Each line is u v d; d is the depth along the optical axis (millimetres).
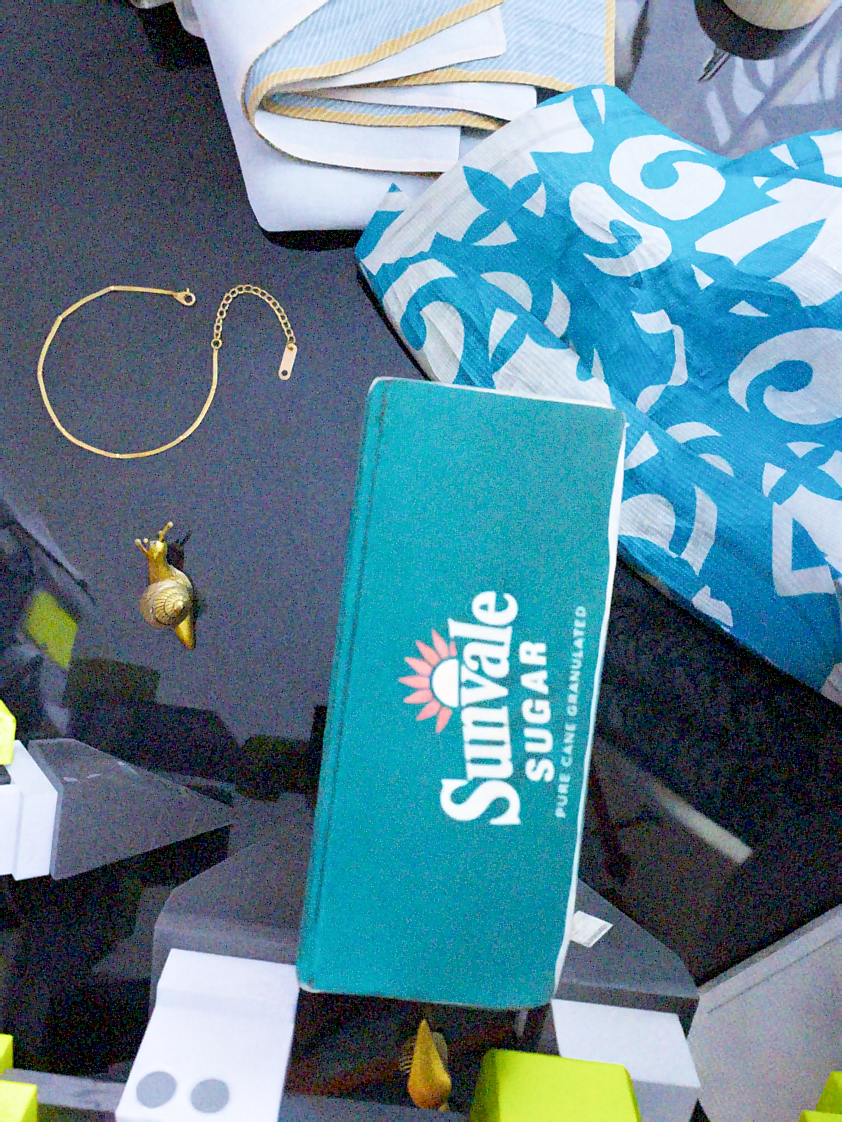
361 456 124
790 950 288
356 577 122
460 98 283
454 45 280
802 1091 285
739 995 286
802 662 284
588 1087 123
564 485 123
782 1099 284
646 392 292
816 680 285
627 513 295
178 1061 127
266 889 158
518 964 120
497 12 281
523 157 269
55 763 243
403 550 122
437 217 281
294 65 267
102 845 225
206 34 286
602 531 124
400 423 123
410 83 284
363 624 121
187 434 297
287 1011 136
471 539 122
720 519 284
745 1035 286
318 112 287
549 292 282
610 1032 140
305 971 119
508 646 121
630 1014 144
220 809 259
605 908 172
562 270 276
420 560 122
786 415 291
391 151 290
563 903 120
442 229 282
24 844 214
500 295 286
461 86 283
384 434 123
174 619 279
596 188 272
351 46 277
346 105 288
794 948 289
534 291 283
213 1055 129
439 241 284
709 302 279
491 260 282
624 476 294
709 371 292
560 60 291
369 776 120
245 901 153
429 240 284
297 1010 147
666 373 292
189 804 248
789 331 277
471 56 281
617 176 285
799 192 287
